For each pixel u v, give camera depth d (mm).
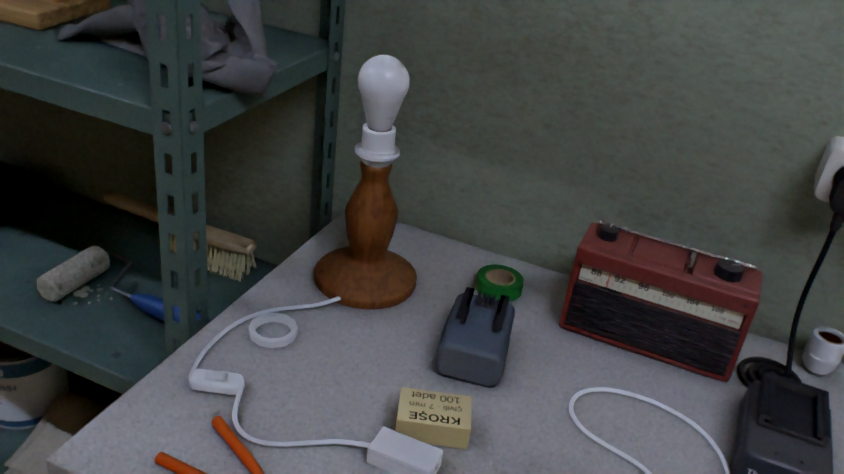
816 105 913
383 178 970
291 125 1218
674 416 894
